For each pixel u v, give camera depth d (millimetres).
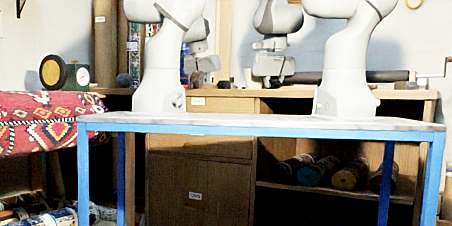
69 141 1714
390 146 1416
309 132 1110
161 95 1265
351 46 1191
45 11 2368
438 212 1541
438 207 1610
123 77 2120
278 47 1666
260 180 1792
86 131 1257
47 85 1986
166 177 2010
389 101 1962
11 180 2288
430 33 1865
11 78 2227
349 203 2107
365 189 1644
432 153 1052
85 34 2640
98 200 2513
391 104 1960
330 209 2159
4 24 2162
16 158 2301
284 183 1737
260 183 1768
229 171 1833
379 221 1457
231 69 2377
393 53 1949
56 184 2491
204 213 1923
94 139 1837
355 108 1141
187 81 2415
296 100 2141
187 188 1956
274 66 1699
